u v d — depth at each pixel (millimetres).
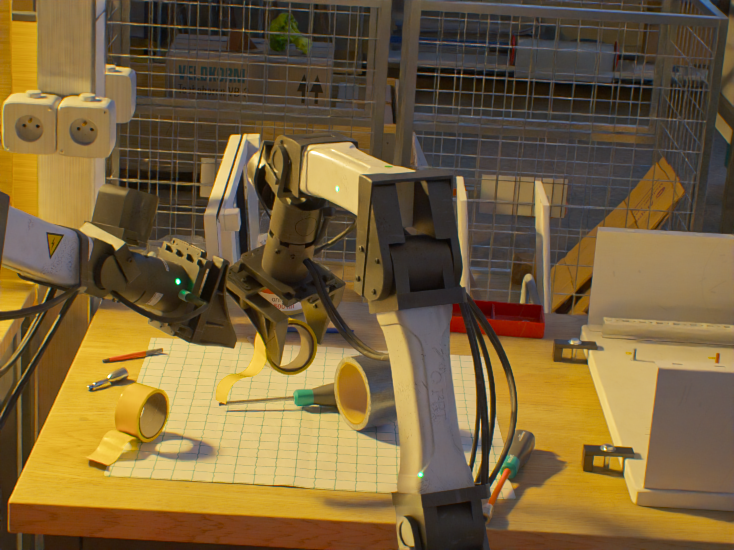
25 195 2601
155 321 1909
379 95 4330
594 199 6486
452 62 7834
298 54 6254
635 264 2520
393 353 1699
